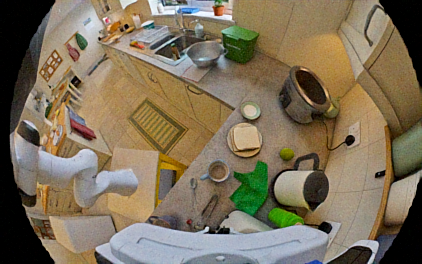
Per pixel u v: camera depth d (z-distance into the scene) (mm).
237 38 599
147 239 76
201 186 505
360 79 144
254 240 88
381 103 115
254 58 812
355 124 383
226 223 381
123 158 671
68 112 899
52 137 594
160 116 1673
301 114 533
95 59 2416
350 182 282
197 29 854
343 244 132
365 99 336
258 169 525
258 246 76
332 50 454
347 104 521
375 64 88
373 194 138
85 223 604
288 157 489
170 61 812
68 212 705
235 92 685
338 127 553
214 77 732
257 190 477
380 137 190
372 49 75
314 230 70
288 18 490
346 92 566
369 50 87
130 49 973
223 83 711
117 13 1201
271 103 656
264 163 527
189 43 1055
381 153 166
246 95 676
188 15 848
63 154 654
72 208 810
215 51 766
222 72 749
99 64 2520
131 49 966
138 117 1679
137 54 909
